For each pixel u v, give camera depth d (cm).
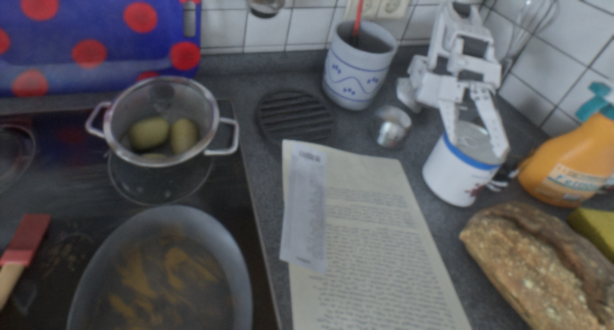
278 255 46.9
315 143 63.3
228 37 75.8
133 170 48.2
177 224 47.2
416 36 84.6
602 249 49.4
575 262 41.7
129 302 41.0
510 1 75.6
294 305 42.4
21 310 40.4
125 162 48.2
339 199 54.2
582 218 52.1
